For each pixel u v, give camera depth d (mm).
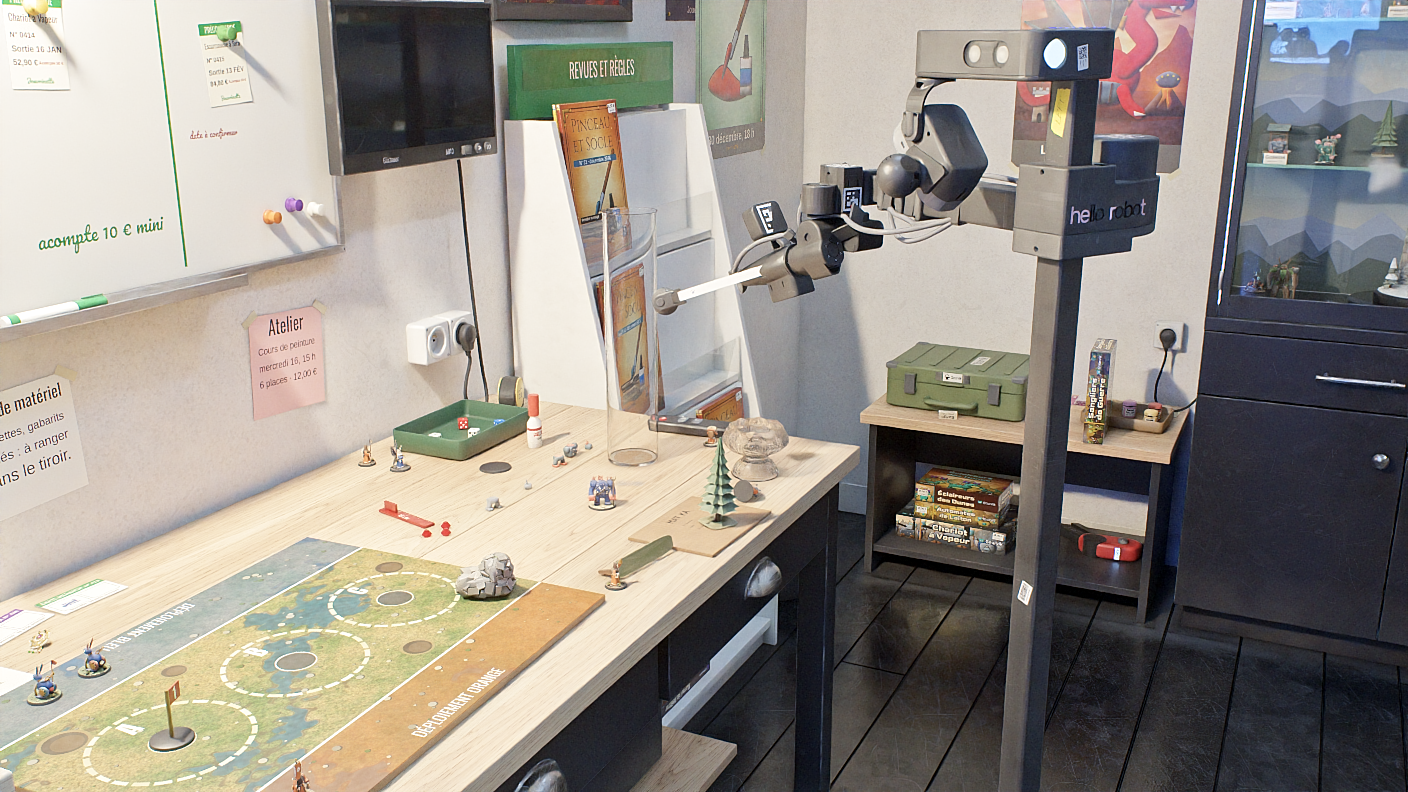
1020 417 3260
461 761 1198
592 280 2405
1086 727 2719
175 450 1753
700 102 3057
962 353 3483
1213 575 3063
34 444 1557
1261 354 2894
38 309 1494
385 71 1953
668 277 2687
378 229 2072
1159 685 2892
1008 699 1573
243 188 1789
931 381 3339
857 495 3887
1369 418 2831
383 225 2081
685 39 2951
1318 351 2842
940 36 1396
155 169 1653
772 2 3368
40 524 1580
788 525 1833
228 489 1849
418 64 2021
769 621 3049
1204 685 2892
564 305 2371
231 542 1706
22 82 1475
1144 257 3362
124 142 1607
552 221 2337
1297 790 2502
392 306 2126
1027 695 1547
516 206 2362
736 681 2906
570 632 1451
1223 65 3170
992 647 3066
